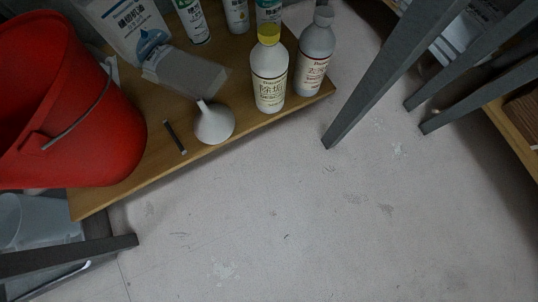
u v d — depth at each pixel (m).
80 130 0.231
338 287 0.486
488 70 0.707
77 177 0.271
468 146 0.600
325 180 0.576
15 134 0.286
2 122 0.266
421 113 0.640
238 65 0.485
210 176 0.584
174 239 0.529
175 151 0.420
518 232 0.504
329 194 0.564
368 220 0.538
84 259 0.339
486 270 0.476
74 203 0.385
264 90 0.350
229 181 0.579
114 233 0.531
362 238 0.524
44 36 0.257
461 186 0.558
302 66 0.360
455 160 0.585
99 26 0.340
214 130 0.397
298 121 0.633
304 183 0.575
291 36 0.515
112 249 0.416
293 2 0.805
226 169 0.590
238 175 0.584
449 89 0.672
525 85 0.472
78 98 0.216
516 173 0.565
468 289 0.463
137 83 0.479
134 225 0.540
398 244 0.514
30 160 0.182
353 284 0.486
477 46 0.353
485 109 0.458
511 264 0.476
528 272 0.465
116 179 0.373
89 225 0.459
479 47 0.350
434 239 0.513
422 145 0.603
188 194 0.569
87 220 0.460
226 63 0.488
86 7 0.297
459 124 0.626
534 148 0.401
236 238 0.531
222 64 0.488
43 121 0.177
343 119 0.428
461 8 0.152
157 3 0.549
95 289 0.479
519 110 0.408
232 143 0.614
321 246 0.521
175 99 0.460
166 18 0.556
